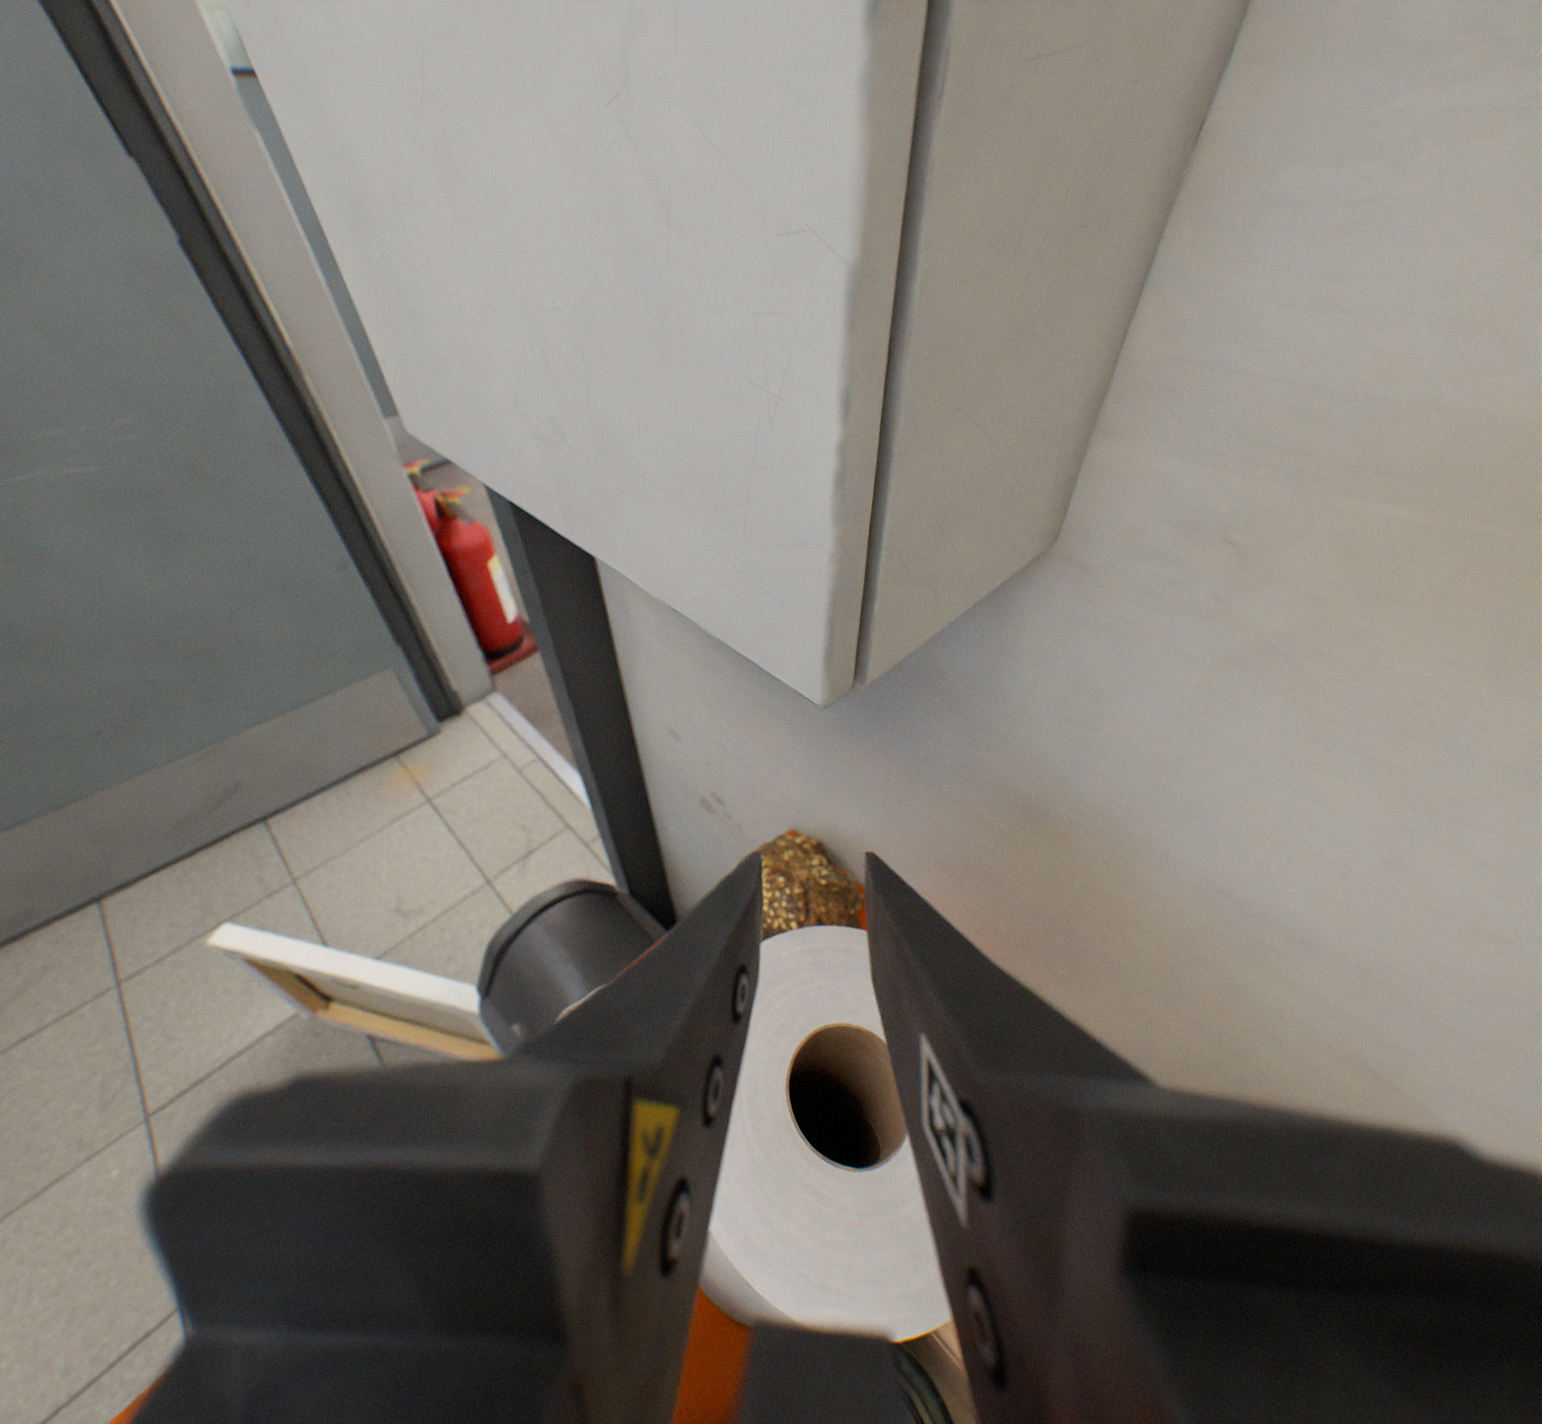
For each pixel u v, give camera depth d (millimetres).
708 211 147
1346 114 175
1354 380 196
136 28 906
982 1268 67
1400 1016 284
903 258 140
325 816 1532
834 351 141
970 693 370
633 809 907
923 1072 82
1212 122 192
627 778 863
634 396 203
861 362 143
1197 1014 365
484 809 1531
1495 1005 256
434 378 318
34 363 958
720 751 662
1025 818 387
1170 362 225
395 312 312
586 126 162
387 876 1411
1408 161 172
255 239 1064
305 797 1559
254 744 1417
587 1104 51
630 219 166
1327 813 262
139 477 1082
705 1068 82
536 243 201
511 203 200
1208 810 298
